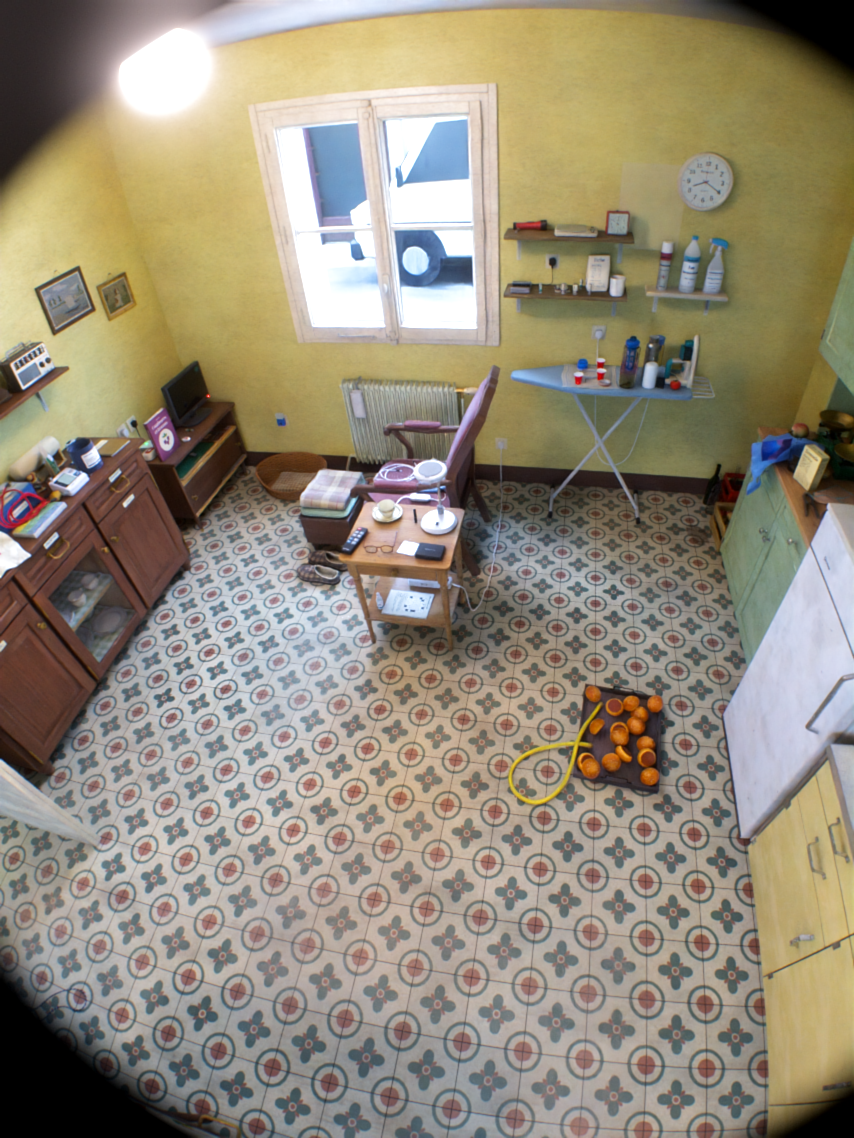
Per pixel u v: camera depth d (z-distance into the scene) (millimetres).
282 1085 1512
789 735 1691
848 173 2248
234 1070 1533
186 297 3173
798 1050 1289
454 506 2808
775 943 1584
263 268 3002
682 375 2880
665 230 2596
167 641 2847
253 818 2167
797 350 2895
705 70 2078
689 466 3523
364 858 2054
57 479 2308
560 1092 1505
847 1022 1105
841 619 1440
